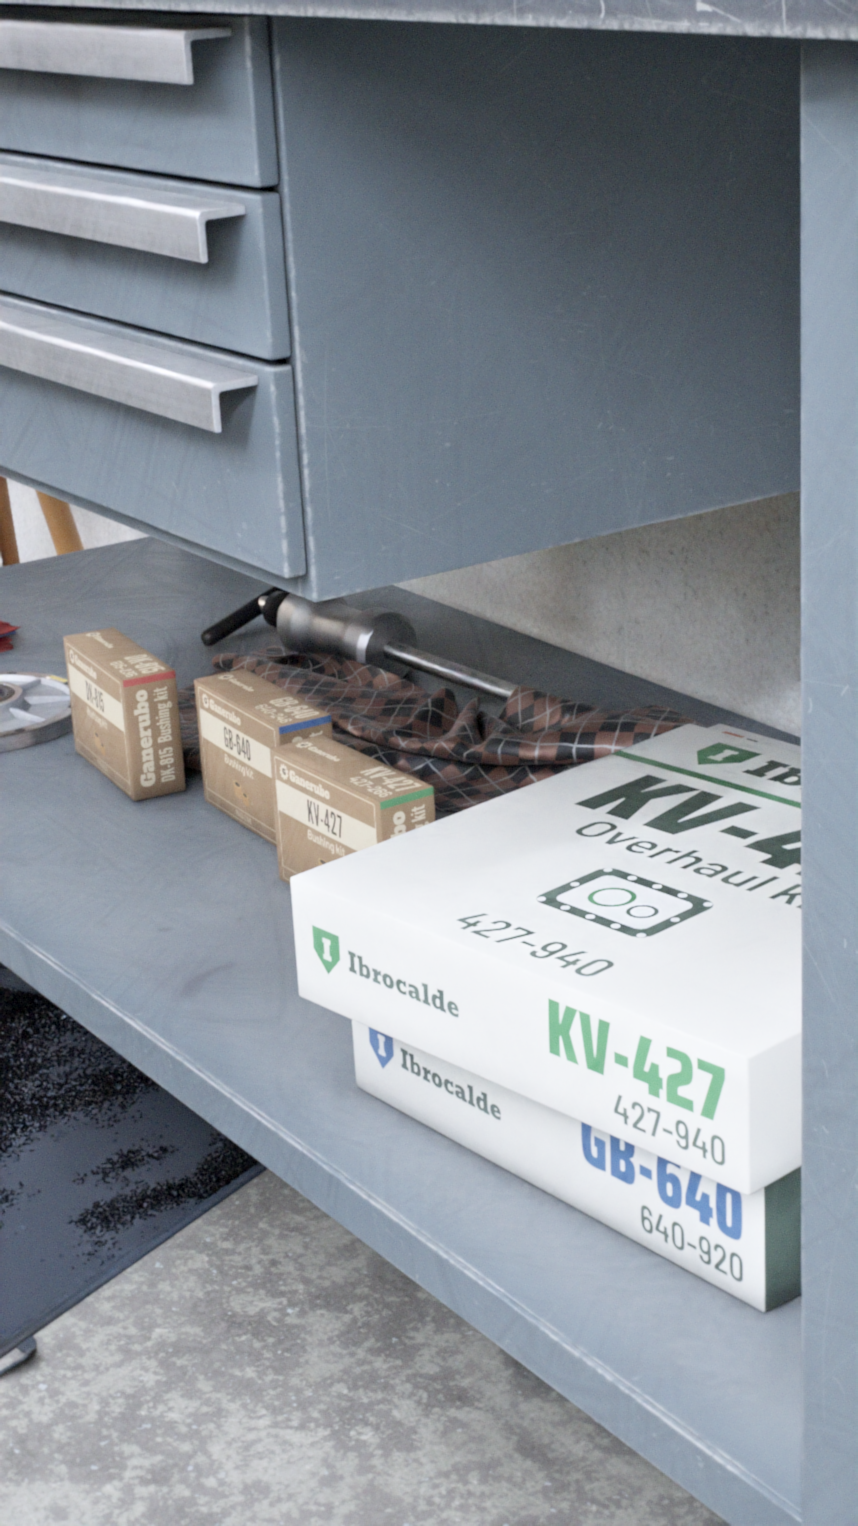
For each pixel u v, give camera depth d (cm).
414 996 130.9
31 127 124.7
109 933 167.6
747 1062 113.8
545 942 126.6
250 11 98.2
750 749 151.9
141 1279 167.8
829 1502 94.7
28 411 133.0
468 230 113.6
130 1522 143.2
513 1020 125.3
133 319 120.1
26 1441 151.1
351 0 92.0
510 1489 144.3
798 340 126.4
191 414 112.2
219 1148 184.1
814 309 80.1
